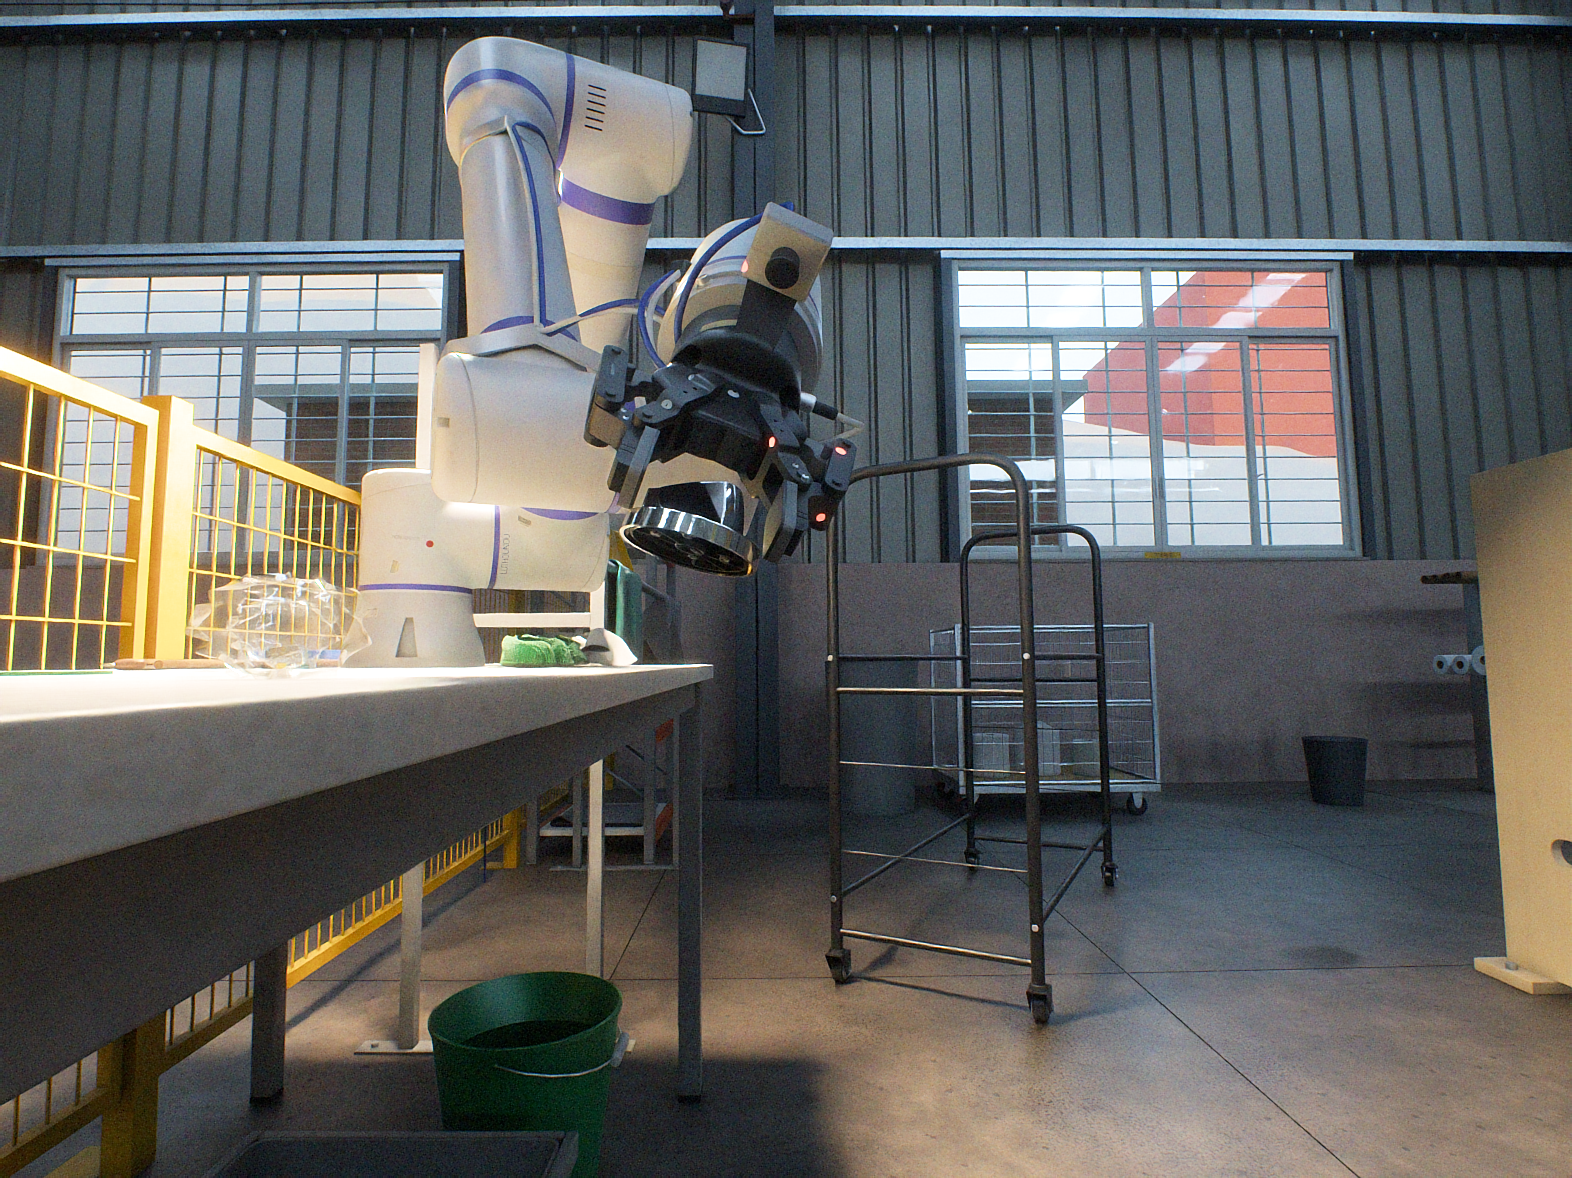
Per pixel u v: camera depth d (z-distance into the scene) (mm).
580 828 3070
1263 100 5649
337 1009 1825
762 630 4716
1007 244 5358
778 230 392
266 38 5631
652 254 5509
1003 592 5150
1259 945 2186
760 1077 1521
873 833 3669
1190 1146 1286
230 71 5606
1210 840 3452
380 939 2292
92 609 5093
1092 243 5364
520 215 675
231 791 168
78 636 5077
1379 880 2797
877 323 5478
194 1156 1271
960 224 5546
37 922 155
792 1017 1779
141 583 1270
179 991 192
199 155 5549
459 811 369
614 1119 1382
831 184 5572
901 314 5499
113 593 5103
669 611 2706
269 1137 956
